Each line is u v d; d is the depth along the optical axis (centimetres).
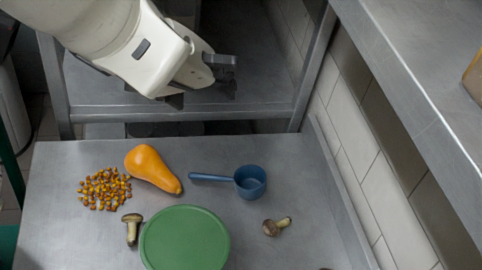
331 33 87.0
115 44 39.1
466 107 20.9
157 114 90.9
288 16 111.0
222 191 84.3
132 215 73.8
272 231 77.0
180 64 40.1
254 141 95.1
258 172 85.1
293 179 89.3
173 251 62.2
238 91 99.7
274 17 122.1
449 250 55.7
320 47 86.1
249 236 78.4
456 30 26.2
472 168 18.3
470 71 21.2
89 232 73.8
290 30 109.9
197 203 81.5
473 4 29.2
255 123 145.8
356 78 77.7
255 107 96.9
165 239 63.3
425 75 22.2
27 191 77.4
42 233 72.3
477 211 18.1
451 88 21.8
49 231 72.8
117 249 72.5
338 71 84.6
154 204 79.8
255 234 78.9
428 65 23.0
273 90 102.0
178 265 60.8
